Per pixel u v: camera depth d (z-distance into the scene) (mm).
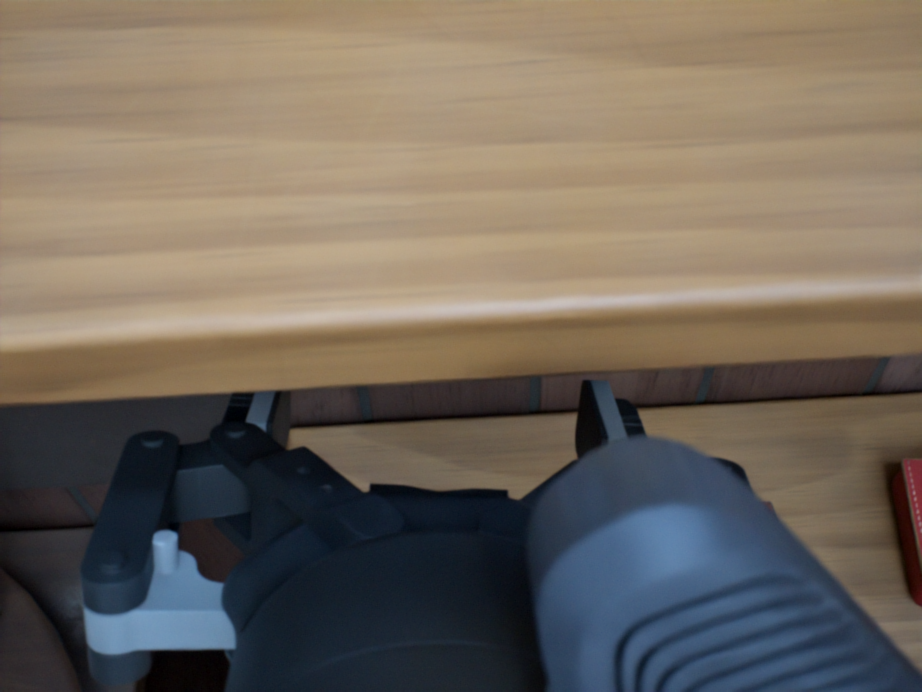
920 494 569
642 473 117
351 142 177
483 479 610
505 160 173
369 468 616
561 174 171
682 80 182
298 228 167
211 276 163
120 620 205
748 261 160
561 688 119
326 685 150
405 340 162
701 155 172
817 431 619
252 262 164
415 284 160
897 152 171
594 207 167
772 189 168
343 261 163
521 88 182
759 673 114
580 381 613
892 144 172
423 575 168
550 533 120
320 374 168
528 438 623
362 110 181
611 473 119
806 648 115
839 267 159
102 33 194
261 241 166
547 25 191
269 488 234
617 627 112
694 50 186
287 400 295
